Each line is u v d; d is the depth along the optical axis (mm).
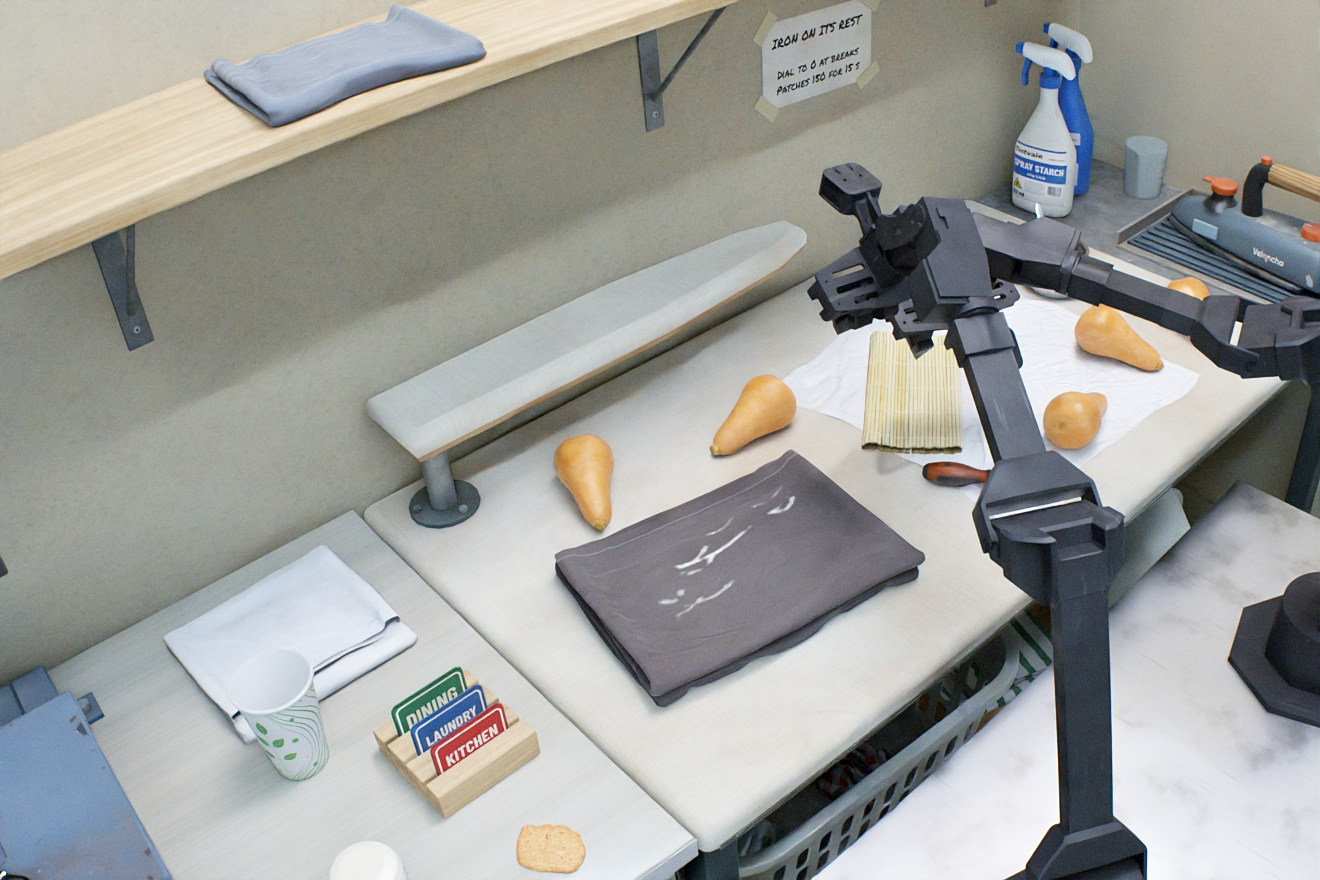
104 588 1285
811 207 1754
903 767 1512
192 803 1103
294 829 1073
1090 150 1915
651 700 1166
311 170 1244
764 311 1718
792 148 1679
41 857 908
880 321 1669
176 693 1222
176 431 1267
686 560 1266
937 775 1249
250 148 945
